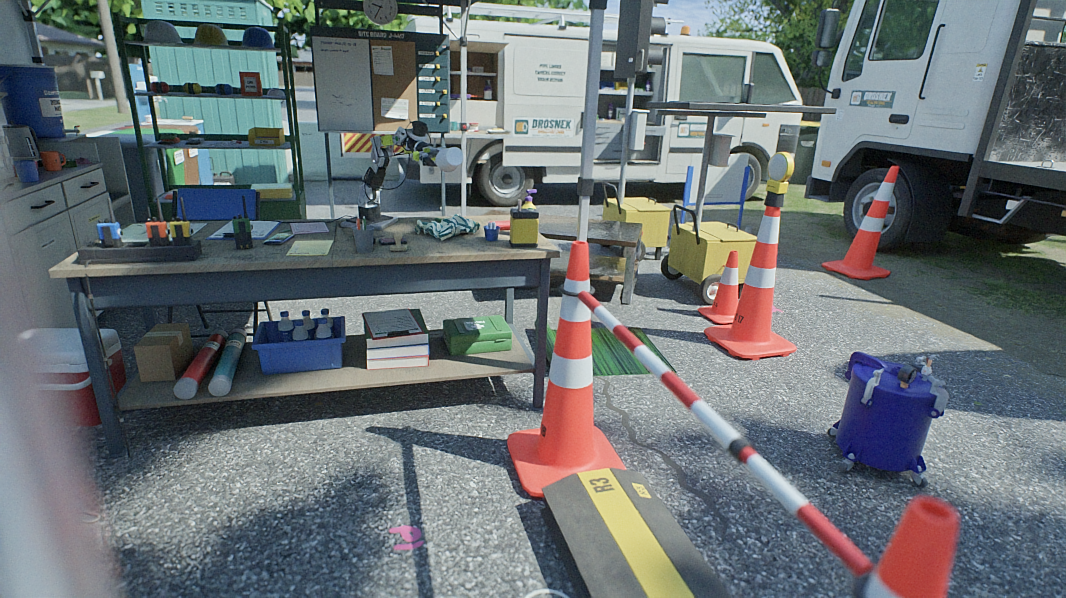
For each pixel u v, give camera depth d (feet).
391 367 8.571
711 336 11.501
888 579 2.667
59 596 0.600
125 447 7.598
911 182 17.030
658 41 22.392
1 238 0.538
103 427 7.297
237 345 8.586
